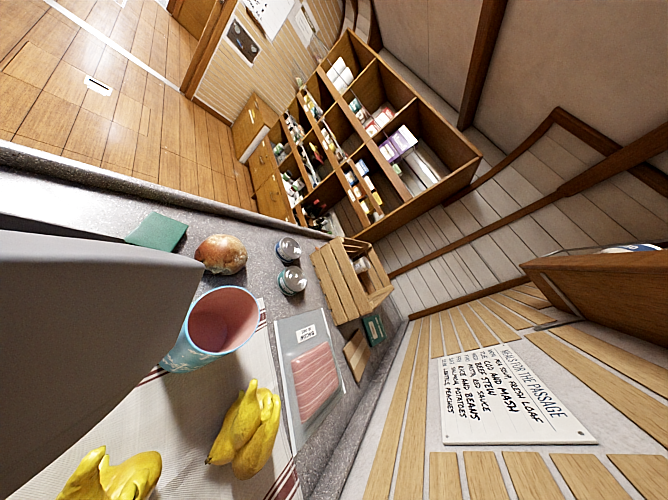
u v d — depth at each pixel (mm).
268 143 1801
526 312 580
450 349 565
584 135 600
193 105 1866
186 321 192
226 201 1549
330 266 606
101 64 1262
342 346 551
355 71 1657
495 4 581
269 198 1646
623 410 227
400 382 508
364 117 1283
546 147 733
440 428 319
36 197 222
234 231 443
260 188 1761
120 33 1559
